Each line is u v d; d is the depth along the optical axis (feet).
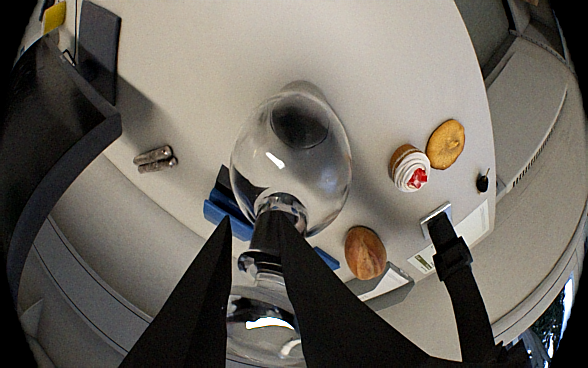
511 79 0.967
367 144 0.795
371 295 1.951
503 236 0.983
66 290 0.357
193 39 0.574
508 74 1.018
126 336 0.608
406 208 1.008
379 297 1.974
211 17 0.521
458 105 0.567
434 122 0.654
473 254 1.305
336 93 0.678
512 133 0.980
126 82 0.676
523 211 0.777
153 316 0.895
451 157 0.691
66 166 0.254
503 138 1.121
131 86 0.695
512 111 0.983
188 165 1.021
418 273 1.582
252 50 0.607
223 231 0.165
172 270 1.211
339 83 0.651
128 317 0.694
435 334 1.270
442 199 0.919
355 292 1.567
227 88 0.712
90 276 0.587
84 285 0.515
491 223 0.989
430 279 1.718
